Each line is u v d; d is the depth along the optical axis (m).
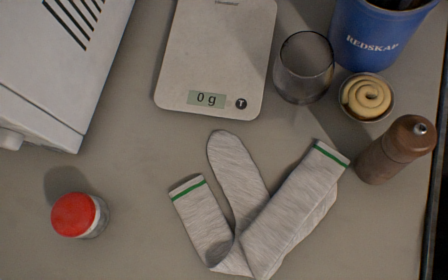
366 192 0.543
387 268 0.512
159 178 0.576
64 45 0.495
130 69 0.636
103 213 0.542
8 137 0.495
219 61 0.606
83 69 0.548
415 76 0.588
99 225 0.536
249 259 0.496
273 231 0.513
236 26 0.622
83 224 0.505
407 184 0.542
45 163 0.599
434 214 0.526
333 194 0.538
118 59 0.644
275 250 0.499
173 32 0.629
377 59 0.549
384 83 0.568
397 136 0.397
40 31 0.447
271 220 0.519
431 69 0.590
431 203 0.534
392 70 0.595
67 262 0.551
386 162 0.448
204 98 0.588
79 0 0.506
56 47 0.481
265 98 0.599
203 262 0.522
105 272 0.542
